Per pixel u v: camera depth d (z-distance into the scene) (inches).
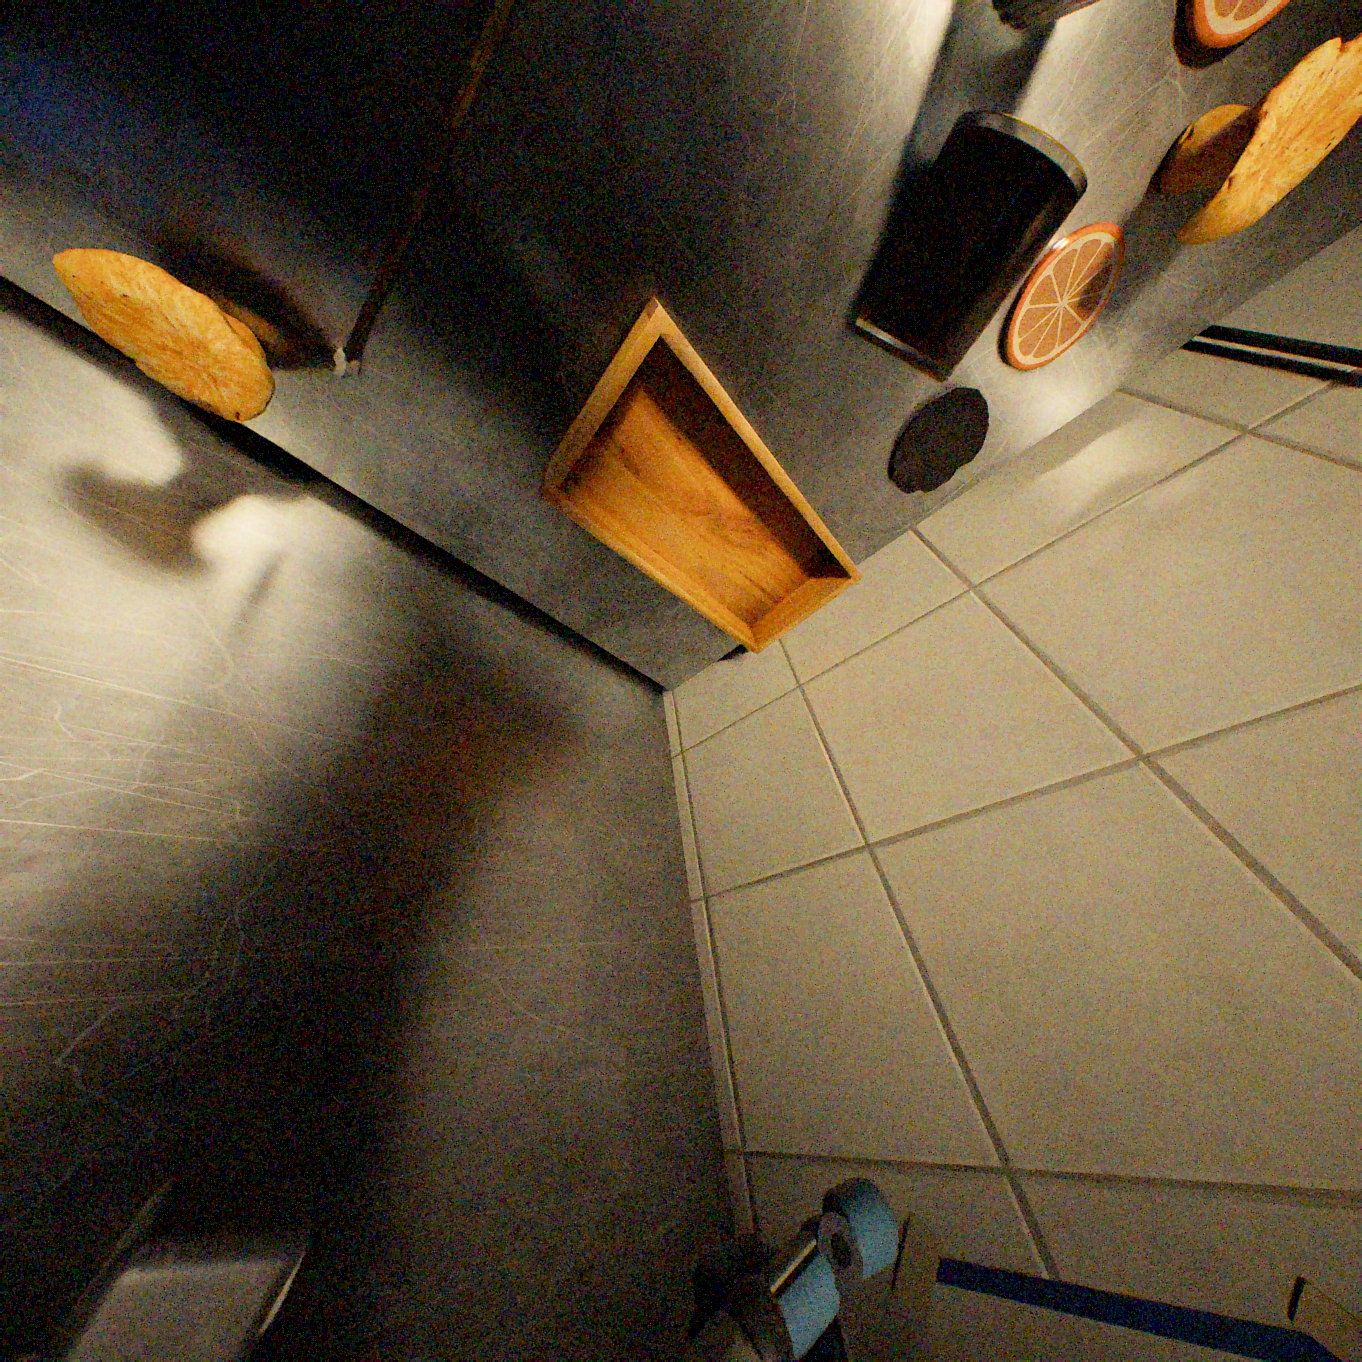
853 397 13.15
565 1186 9.05
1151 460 13.20
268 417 11.58
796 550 17.01
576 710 17.51
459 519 14.57
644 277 10.36
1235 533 11.15
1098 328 12.54
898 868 13.28
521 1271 7.87
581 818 14.71
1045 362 12.82
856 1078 11.82
